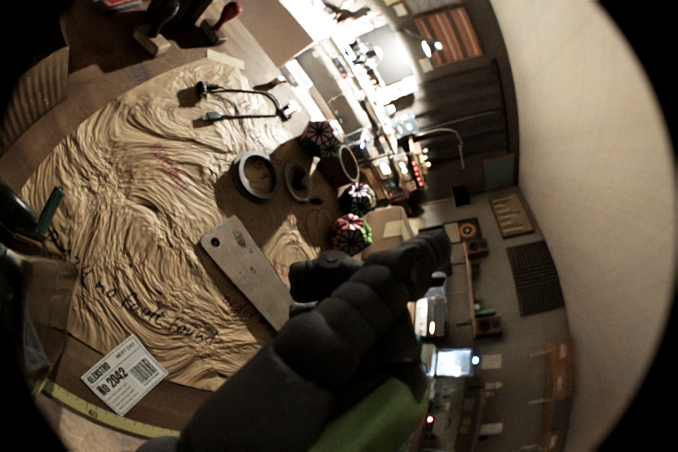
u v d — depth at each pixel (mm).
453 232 2552
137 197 126
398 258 52
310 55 1772
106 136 95
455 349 1371
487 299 1748
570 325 900
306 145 348
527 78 1011
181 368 124
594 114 390
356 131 2304
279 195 291
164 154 151
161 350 116
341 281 87
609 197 457
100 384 51
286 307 250
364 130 2189
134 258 118
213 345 162
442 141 2189
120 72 91
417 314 1770
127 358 85
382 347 52
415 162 2035
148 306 119
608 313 394
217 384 148
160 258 140
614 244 428
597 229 629
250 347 197
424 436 1029
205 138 195
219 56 208
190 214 173
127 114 111
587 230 767
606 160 417
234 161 227
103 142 93
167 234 149
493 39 1040
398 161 2096
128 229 116
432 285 823
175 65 151
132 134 119
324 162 400
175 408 100
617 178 344
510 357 1205
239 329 193
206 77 193
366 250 491
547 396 641
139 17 78
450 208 2842
